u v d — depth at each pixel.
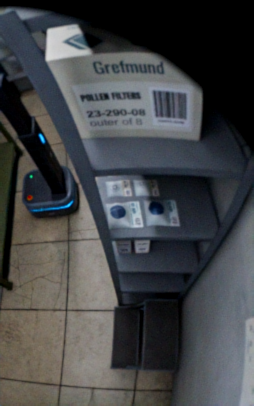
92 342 1.971
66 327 2.093
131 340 1.633
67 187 2.048
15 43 0.217
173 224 0.708
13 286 2.386
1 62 2.414
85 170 0.495
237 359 0.534
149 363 1.355
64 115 0.352
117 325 1.699
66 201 2.049
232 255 0.588
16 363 2.227
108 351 1.897
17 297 2.347
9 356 2.270
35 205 2.162
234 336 0.579
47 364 2.103
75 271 2.147
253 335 0.404
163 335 1.346
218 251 0.726
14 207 2.555
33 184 2.208
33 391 2.107
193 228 0.671
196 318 1.103
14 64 2.315
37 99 2.770
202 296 0.992
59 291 2.180
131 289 1.429
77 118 0.456
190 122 0.340
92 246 2.116
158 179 0.751
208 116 0.363
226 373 0.612
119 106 0.384
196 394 0.946
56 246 2.269
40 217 2.348
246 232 0.457
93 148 0.503
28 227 2.436
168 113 0.347
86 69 0.314
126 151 0.465
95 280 2.054
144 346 1.391
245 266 0.492
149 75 0.274
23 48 0.225
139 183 0.770
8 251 2.483
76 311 2.080
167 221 0.714
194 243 0.963
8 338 2.308
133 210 0.782
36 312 2.238
